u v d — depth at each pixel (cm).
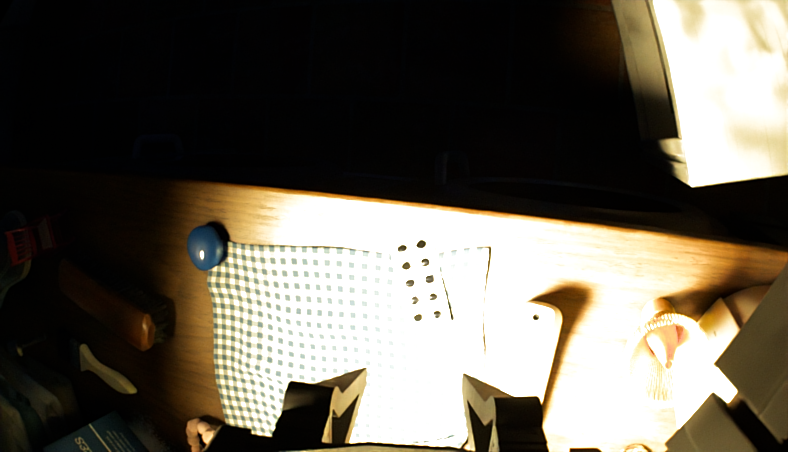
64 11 182.1
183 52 161.8
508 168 134.8
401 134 142.4
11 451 56.7
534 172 132.8
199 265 54.8
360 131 146.0
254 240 54.4
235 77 156.4
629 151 124.4
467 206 48.1
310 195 51.6
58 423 65.2
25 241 66.6
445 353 49.4
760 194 114.2
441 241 48.0
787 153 38.8
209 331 58.4
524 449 20.1
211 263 54.6
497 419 21.8
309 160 119.5
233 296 56.2
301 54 148.2
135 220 59.9
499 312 47.3
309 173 97.0
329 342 53.2
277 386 56.2
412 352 50.4
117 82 173.8
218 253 54.5
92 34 176.3
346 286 51.6
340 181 100.6
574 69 125.6
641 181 124.5
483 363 48.3
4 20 154.5
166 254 58.8
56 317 69.3
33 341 66.7
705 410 6.9
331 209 51.0
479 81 133.6
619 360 44.4
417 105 139.8
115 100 175.1
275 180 91.6
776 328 6.5
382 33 139.7
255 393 57.5
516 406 22.0
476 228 46.8
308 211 51.9
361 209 50.0
